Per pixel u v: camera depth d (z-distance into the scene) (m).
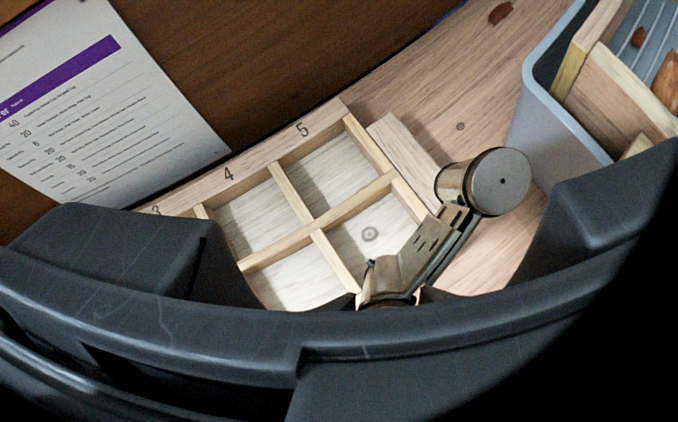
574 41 0.173
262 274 0.266
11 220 0.290
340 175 0.305
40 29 0.206
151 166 0.312
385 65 0.367
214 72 0.284
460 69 0.336
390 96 0.344
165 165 0.319
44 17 0.203
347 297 0.095
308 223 0.264
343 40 0.325
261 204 0.308
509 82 0.308
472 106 0.309
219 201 0.311
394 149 0.282
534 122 0.211
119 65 0.243
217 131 0.324
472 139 0.290
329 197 0.295
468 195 0.094
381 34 0.344
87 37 0.222
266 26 0.280
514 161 0.089
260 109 0.331
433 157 0.294
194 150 0.322
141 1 0.228
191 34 0.257
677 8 0.187
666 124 0.114
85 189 0.297
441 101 0.323
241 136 0.342
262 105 0.329
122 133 0.277
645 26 0.266
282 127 0.391
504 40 0.336
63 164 0.271
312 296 0.243
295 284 0.254
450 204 0.135
